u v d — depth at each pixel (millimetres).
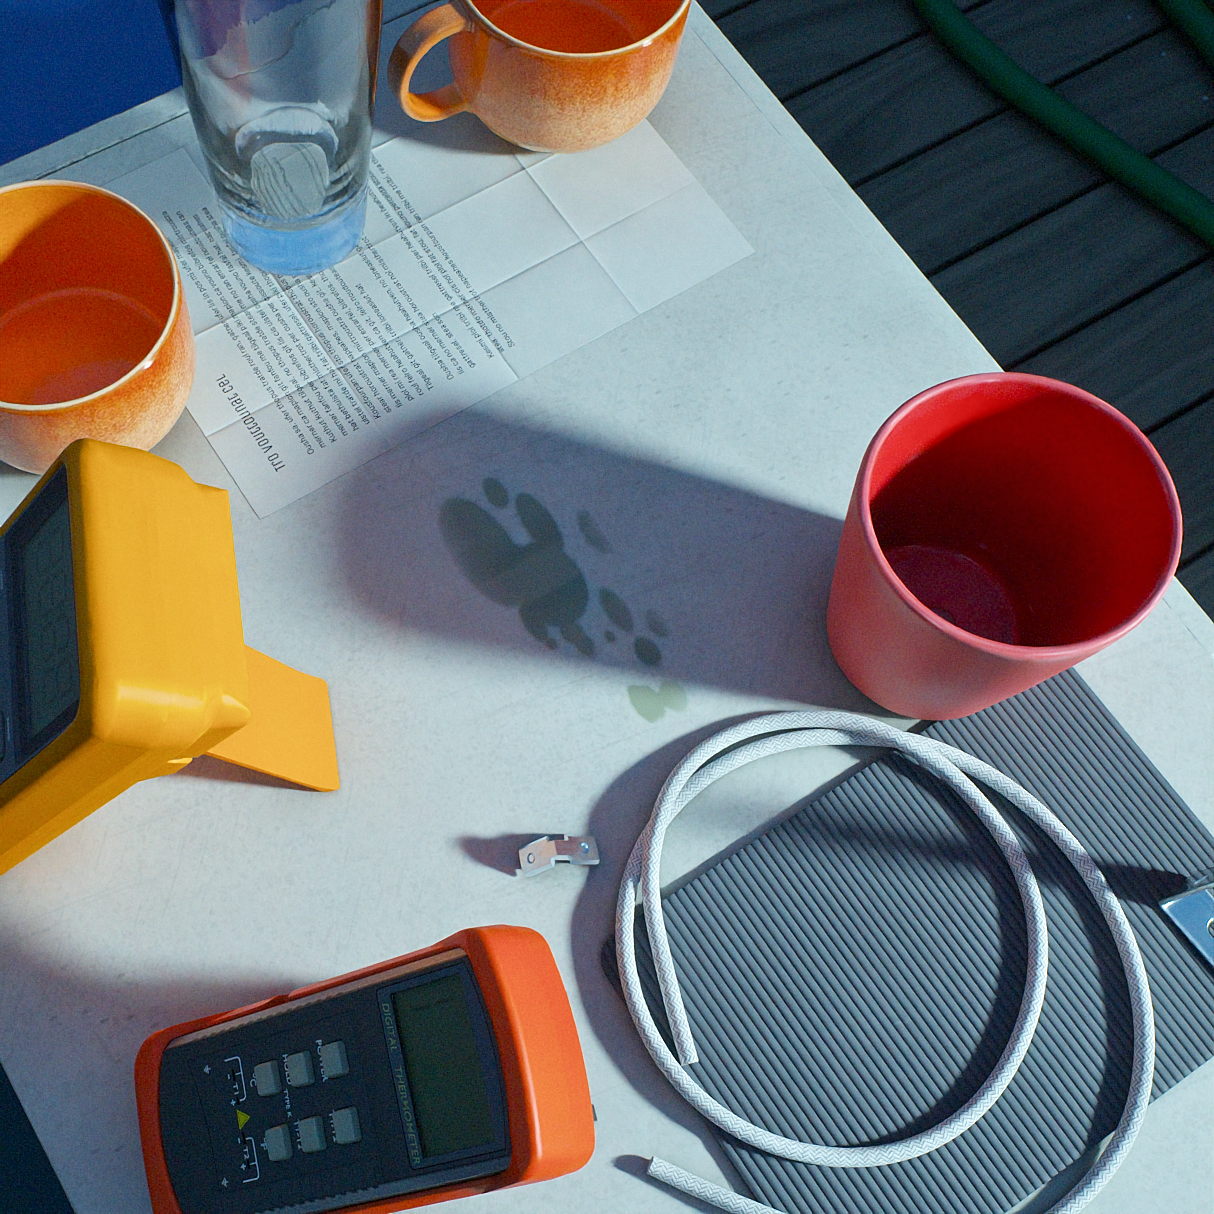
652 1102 465
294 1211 394
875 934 482
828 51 1640
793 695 514
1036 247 1558
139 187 578
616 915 478
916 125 1609
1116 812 500
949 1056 470
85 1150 454
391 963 396
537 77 530
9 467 534
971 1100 461
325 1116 390
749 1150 458
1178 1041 474
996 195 1580
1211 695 519
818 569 531
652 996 473
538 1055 360
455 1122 368
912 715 503
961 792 494
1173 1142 466
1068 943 484
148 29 756
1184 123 1622
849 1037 471
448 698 509
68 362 533
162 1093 426
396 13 612
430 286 566
